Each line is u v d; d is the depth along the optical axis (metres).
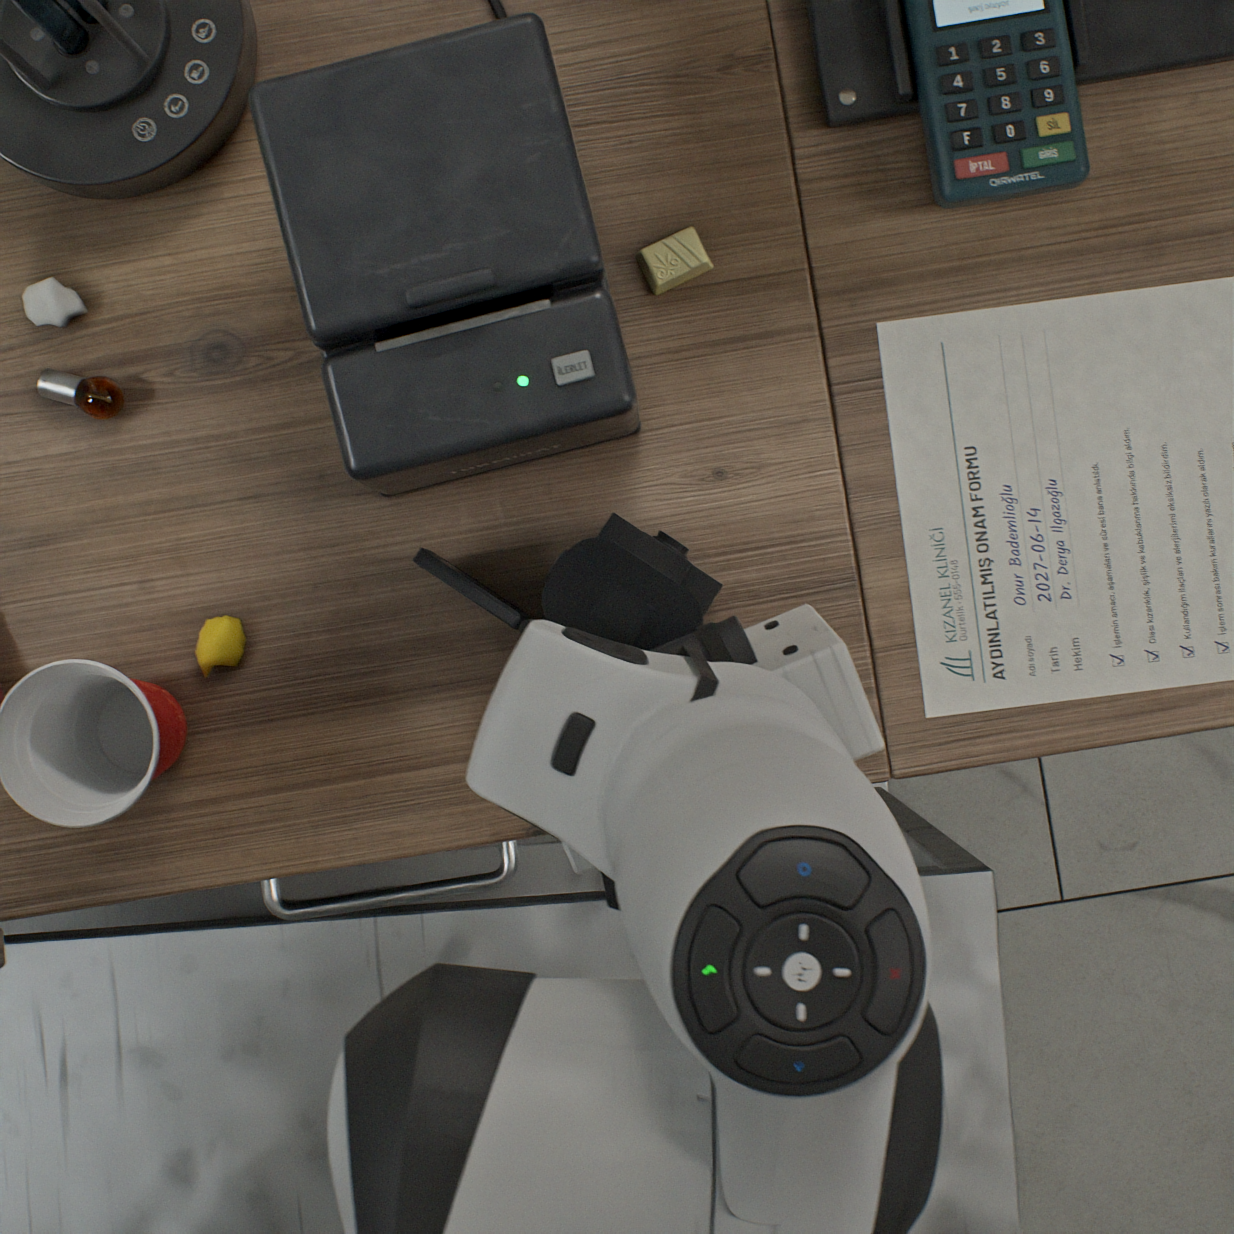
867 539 0.966
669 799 0.529
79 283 0.977
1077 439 0.962
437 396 0.851
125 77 0.929
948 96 0.925
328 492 0.973
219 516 0.974
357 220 0.840
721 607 0.967
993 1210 1.070
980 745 0.964
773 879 0.484
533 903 1.079
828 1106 0.497
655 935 0.495
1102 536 0.962
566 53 0.970
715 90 0.968
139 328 0.976
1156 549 0.961
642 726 0.609
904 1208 0.546
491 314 0.850
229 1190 1.082
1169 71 0.963
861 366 0.966
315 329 0.841
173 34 0.940
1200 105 0.962
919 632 0.964
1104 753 1.697
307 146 0.841
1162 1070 1.694
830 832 0.492
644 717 0.612
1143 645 0.961
